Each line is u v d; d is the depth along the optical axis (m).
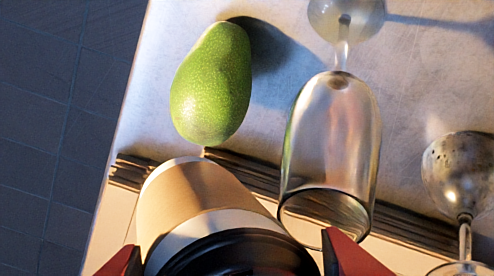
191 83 0.537
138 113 0.651
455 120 0.600
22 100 1.916
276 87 0.607
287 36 0.571
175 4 0.567
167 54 0.601
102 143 1.977
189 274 0.230
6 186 2.163
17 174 2.118
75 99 1.882
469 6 0.529
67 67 1.814
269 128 0.638
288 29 0.566
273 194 0.641
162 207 0.277
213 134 0.547
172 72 0.613
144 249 0.265
